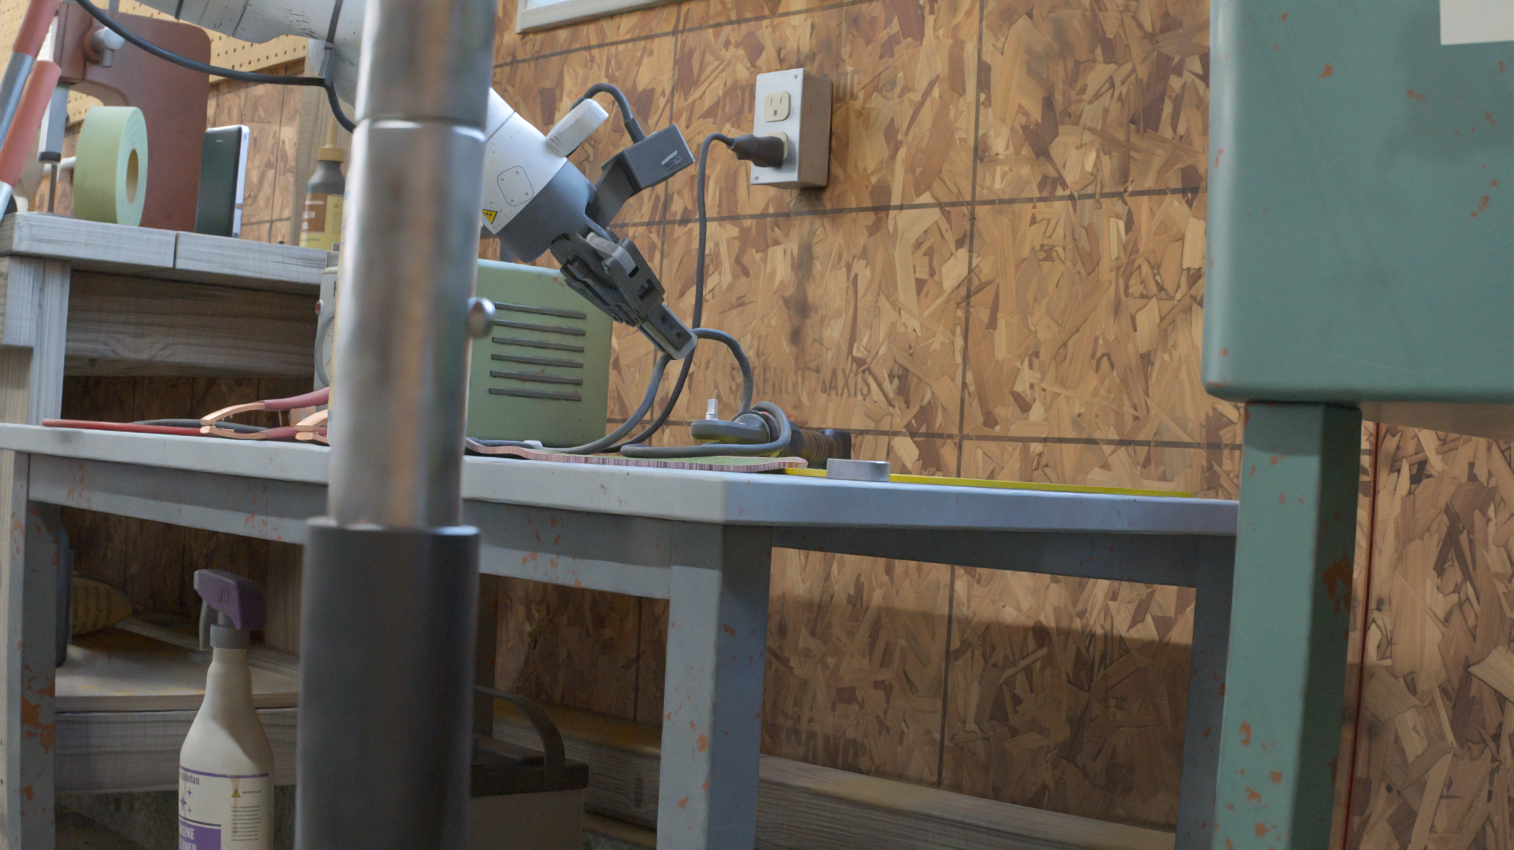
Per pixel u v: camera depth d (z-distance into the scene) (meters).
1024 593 1.575
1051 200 1.575
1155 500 1.105
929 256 1.668
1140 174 1.511
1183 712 1.456
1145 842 1.414
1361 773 1.338
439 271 0.425
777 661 1.775
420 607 0.419
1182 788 1.241
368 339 0.422
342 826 0.416
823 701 1.730
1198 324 1.466
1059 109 1.572
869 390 1.711
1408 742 1.311
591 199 1.313
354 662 0.416
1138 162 1.513
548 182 1.294
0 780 1.731
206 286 1.939
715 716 0.876
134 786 1.887
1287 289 0.638
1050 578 1.557
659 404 1.910
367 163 0.425
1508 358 0.576
